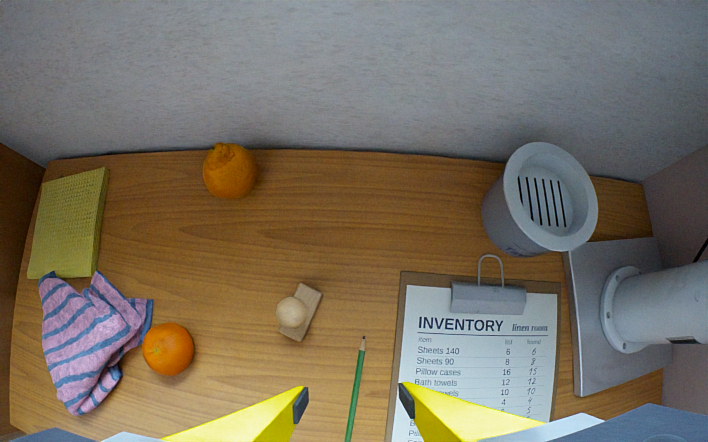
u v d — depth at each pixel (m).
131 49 0.226
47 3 0.150
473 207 0.385
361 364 0.329
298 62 0.266
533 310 0.346
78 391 0.271
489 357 0.332
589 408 0.313
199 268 0.362
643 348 0.306
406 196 0.388
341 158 0.402
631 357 0.313
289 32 0.229
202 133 0.387
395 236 0.375
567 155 0.310
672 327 0.224
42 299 0.329
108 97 0.291
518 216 0.289
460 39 0.226
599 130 0.313
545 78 0.252
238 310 0.349
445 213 0.383
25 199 0.398
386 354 0.338
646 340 0.272
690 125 0.251
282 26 0.222
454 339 0.338
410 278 0.358
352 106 0.332
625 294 0.304
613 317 0.318
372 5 0.201
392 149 0.422
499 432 0.057
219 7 0.198
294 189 0.390
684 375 0.286
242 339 0.341
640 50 0.184
